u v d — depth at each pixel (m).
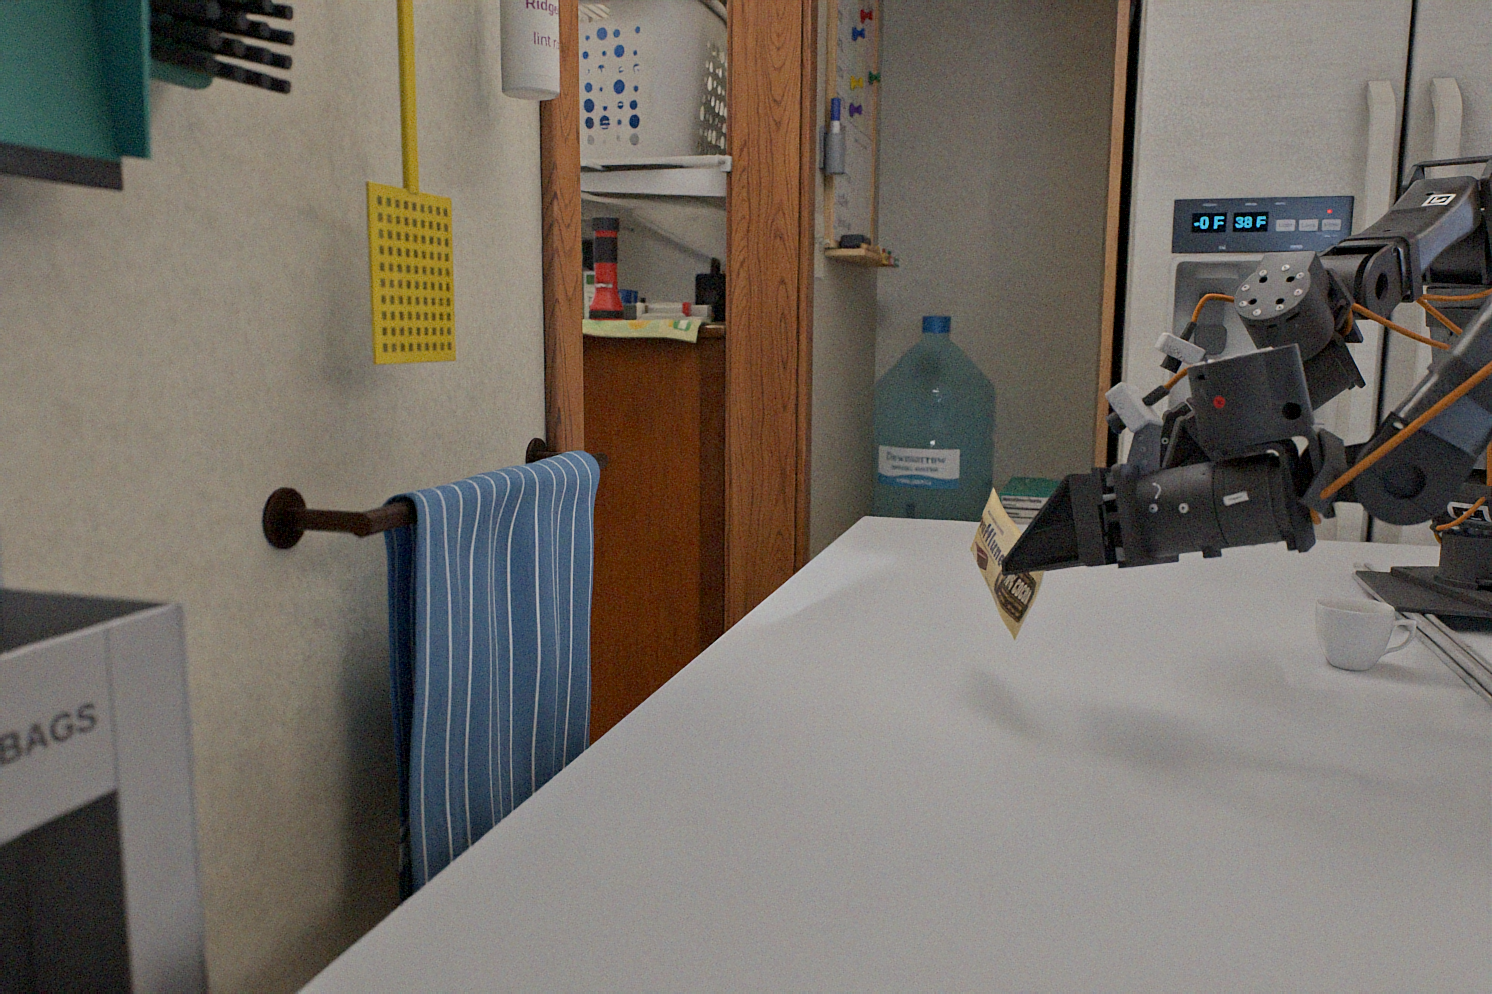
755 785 0.789
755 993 0.543
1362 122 1.737
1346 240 1.049
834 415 2.365
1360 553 1.631
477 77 0.945
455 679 0.799
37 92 0.502
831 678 1.030
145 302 0.623
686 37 2.029
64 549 0.581
